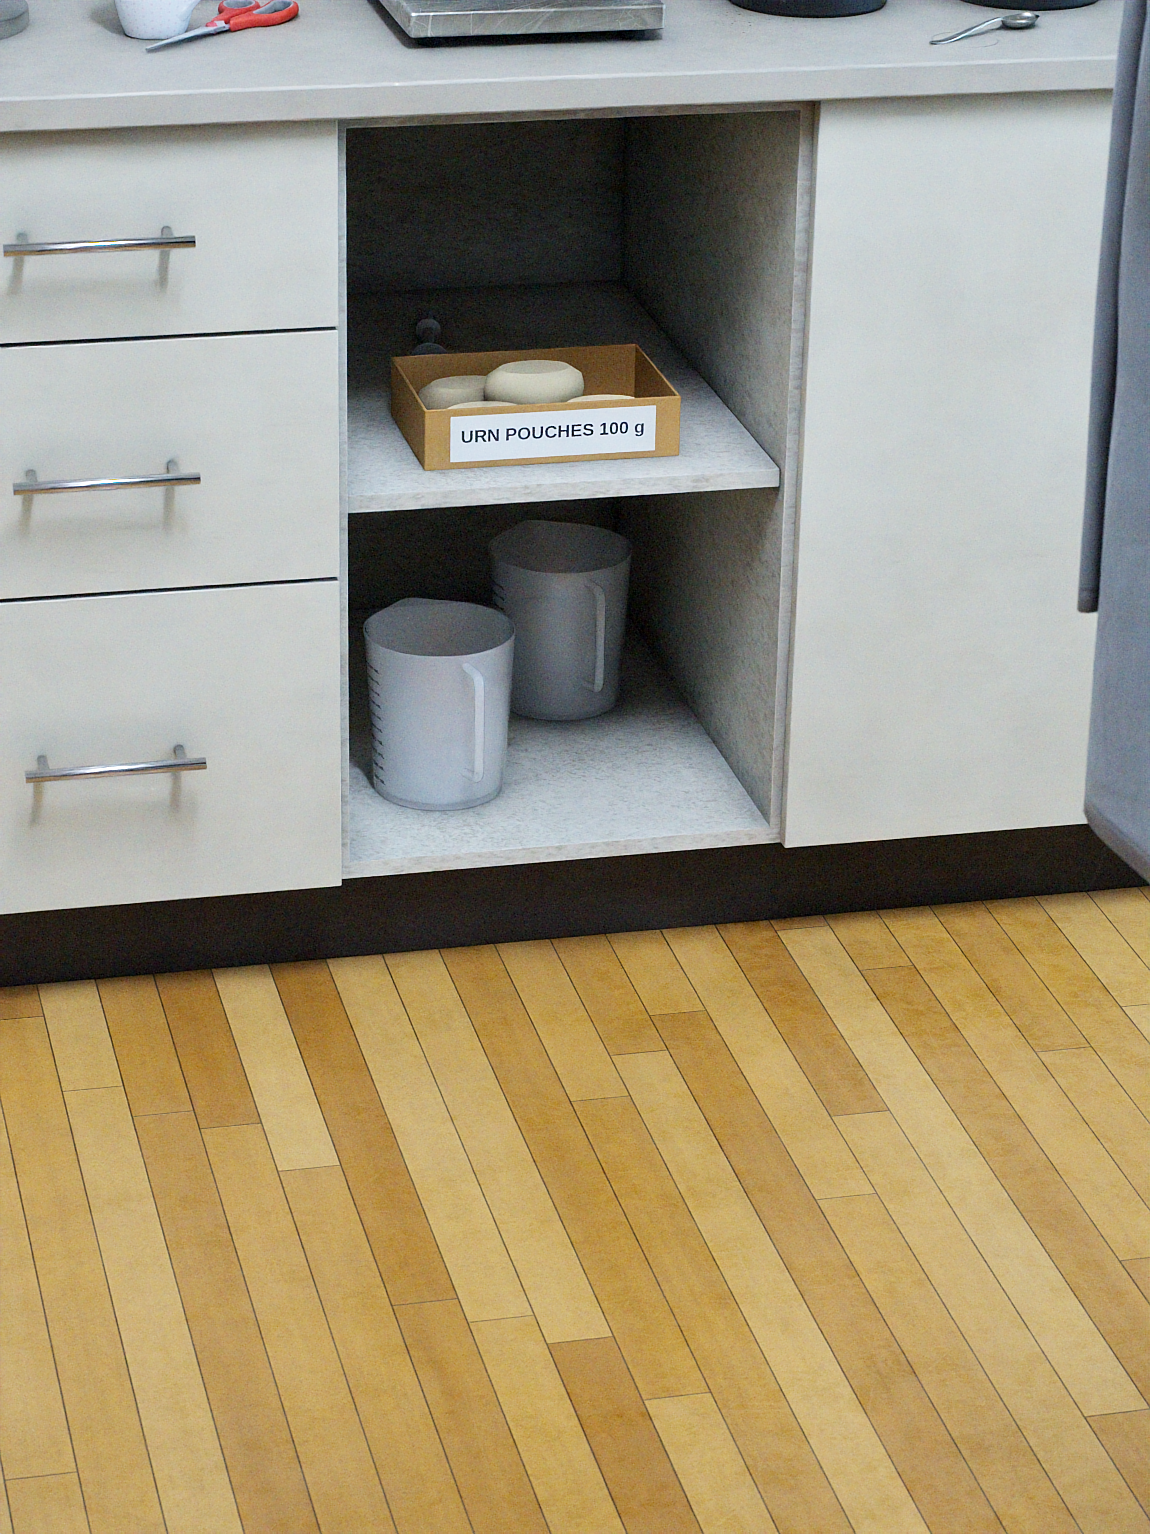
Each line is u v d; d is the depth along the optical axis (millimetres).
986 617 3756
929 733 3793
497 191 4172
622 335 4056
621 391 3848
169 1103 3540
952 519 3705
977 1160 3473
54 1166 3430
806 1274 3287
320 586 3579
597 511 4350
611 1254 3311
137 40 3510
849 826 3814
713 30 3591
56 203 3376
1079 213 3608
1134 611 2316
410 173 4141
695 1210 3382
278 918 3785
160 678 3579
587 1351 3170
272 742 3631
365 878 3790
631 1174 3438
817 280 3573
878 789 3805
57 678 3555
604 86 3429
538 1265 3292
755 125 3673
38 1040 3647
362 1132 3497
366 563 4310
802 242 3576
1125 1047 3678
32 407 3445
